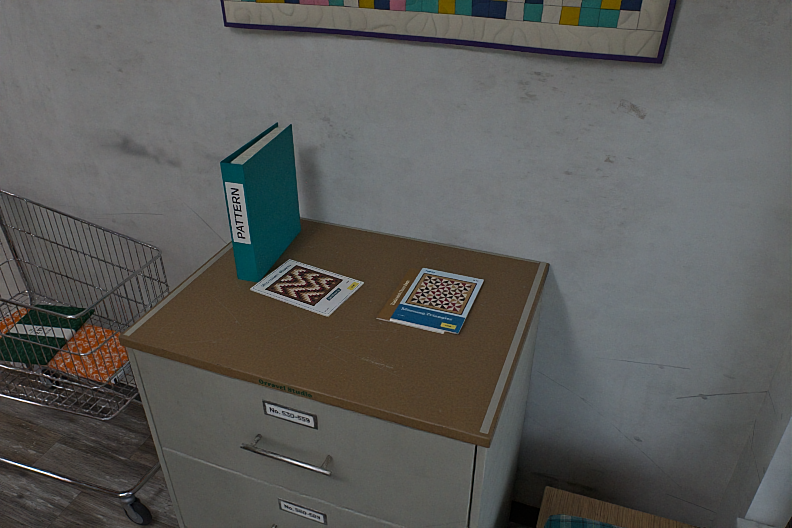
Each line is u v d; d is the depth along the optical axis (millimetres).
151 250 1920
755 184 1314
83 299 2336
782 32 1162
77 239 2177
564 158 1434
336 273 1533
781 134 1249
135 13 1641
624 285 1537
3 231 2233
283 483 1389
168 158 1848
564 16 1255
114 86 1786
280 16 1475
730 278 1433
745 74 1219
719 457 1686
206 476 1488
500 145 1472
